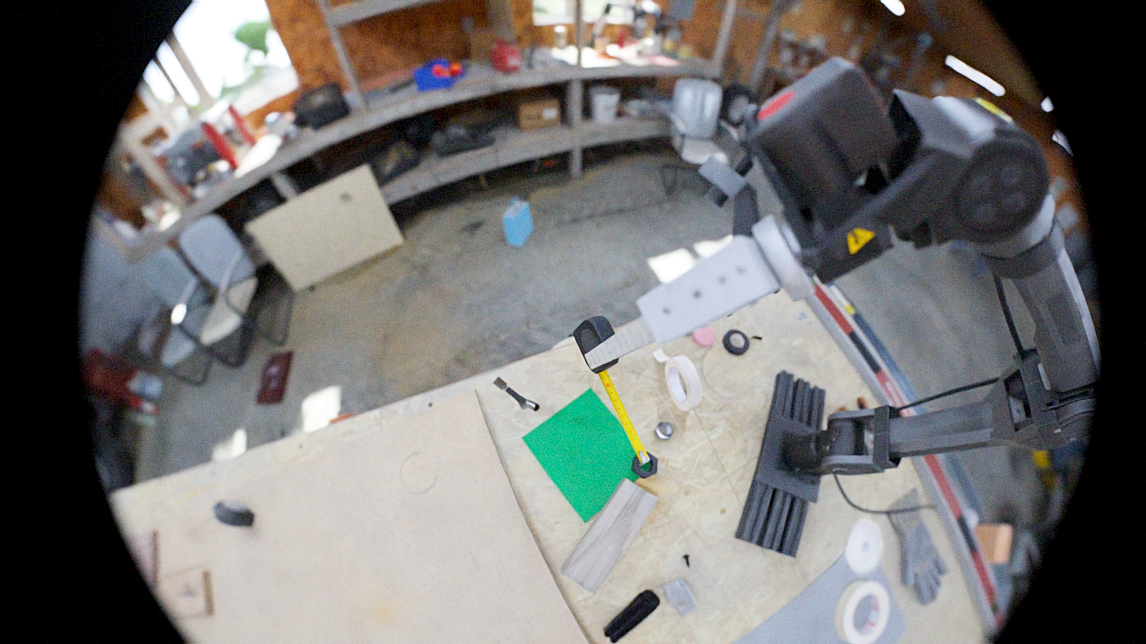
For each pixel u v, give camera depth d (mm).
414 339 1647
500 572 367
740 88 2837
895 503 403
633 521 399
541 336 1687
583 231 2157
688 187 2552
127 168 572
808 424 487
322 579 316
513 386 541
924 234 104
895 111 103
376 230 1907
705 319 166
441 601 333
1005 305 122
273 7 881
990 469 1144
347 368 1523
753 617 333
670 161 2806
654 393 543
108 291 1059
